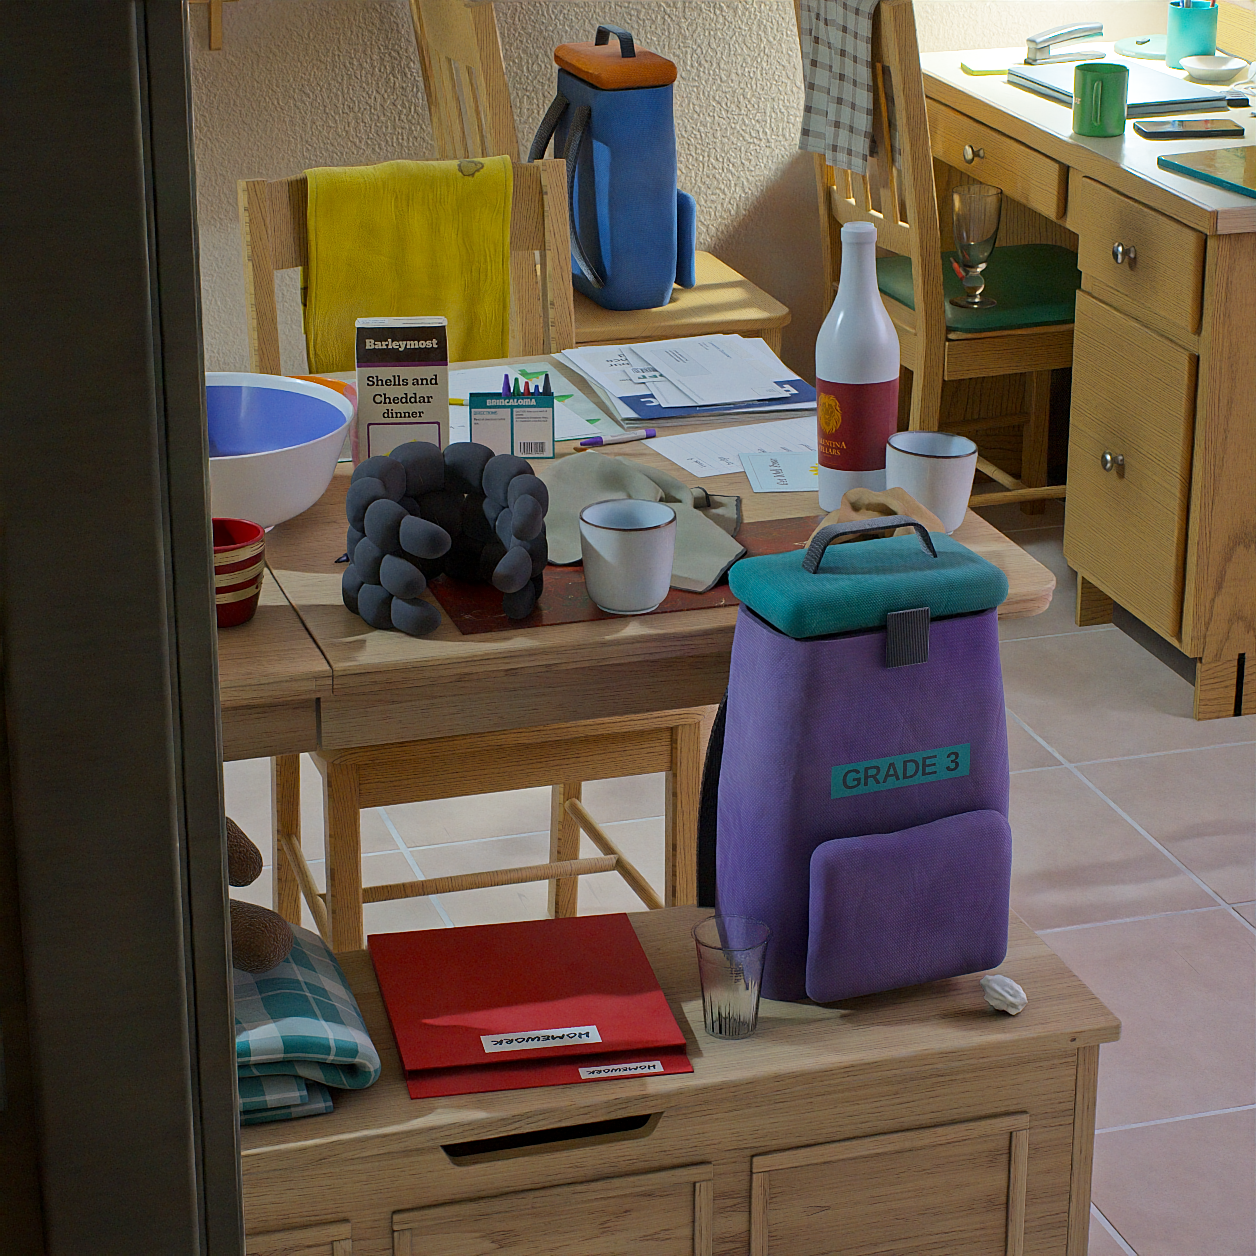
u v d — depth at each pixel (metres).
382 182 3.714
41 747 1.239
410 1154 2.691
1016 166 5.005
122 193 1.177
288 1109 2.671
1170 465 4.606
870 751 2.804
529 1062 2.764
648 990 2.865
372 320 3.201
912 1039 2.808
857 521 2.812
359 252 3.724
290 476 3.080
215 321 5.241
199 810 1.284
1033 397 5.494
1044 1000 2.877
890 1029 2.825
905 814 2.840
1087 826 4.353
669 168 5.001
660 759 3.563
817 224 5.502
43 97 1.157
